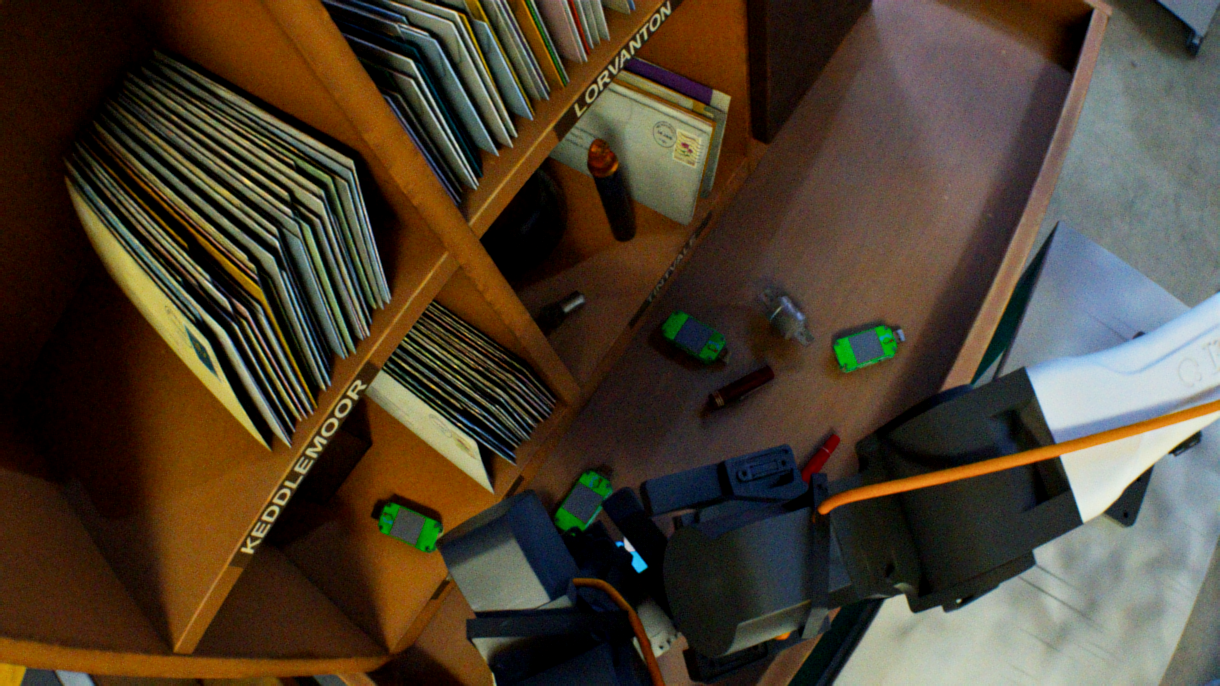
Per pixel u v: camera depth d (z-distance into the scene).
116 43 0.382
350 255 0.359
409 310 0.396
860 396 0.670
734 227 0.750
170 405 0.401
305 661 0.487
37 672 0.482
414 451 0.685
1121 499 0.578
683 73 0.665
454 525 0.655
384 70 0.315
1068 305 0.662
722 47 0.593
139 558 0.371
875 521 0.290
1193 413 0.214
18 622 0.240
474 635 0.318
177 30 0.338
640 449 0.691
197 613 0.354
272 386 0.357
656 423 0.696
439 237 0.384
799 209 0.744
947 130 0.747
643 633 0.311
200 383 0.402
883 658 0.590
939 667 0.576
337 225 0.334
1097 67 1.587
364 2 0.346
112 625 0.317
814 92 0.791
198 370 0.362
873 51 0.799
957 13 0.801
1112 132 1.517
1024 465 0.249
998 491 0.245
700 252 0.747
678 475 0.427
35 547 0.310
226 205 0.324
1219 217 1.383
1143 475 0.579
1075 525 0.230
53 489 0.388
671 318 0.716
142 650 0.322
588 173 0.750
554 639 0.325
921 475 0.254
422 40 0.324
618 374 0.719
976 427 0.254
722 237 0.748
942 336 0.674
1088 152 1.512
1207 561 0.538
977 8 0.800
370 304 0.389
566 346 0.694
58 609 0.283
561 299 0.695
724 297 0.726
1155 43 1.584
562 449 0.703
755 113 0.655
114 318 0.436
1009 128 0.735
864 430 0.659
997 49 0.774
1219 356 0.219
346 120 0.290
